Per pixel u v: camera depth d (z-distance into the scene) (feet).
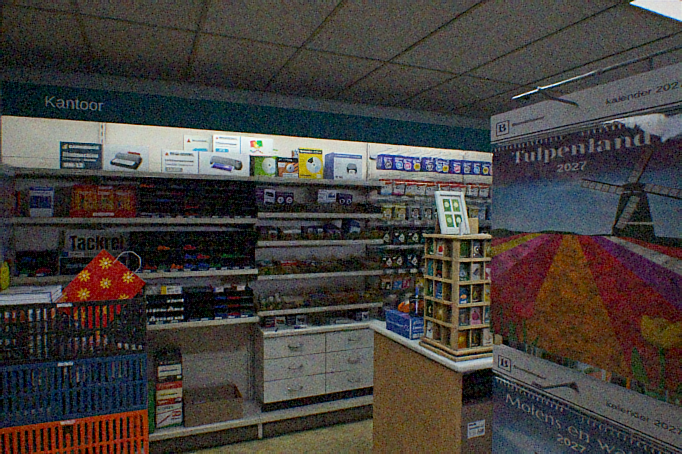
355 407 11.679
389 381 7.687
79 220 9.185
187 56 9.284
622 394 1.755
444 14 7.300
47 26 7.724
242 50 8.957
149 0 6.839
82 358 5.782
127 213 9.593
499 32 7.976
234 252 10.954
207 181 11.074
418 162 12.768
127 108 9.121
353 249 12.762
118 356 5.954
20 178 9.549
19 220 8.760
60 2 6.852
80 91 8.771
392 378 7.592
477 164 13.435
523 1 6.803
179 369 10.134
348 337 11.564
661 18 7.201
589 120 1.838
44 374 5.616
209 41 8.488
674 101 1.528
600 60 9.231
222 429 10.325
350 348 11.595
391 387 7.624
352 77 10.674
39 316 5.718
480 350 6.185
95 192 9.398
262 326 11.332
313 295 11.614
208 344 11.238
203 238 10.296
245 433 10.542
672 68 1.532
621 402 1.758
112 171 9.378
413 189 12.591
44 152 9.716
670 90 1.540
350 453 10.011
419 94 12.039
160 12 7.253
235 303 10.787
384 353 7.849
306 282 12.229
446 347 6.248
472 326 6.166
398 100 12.732
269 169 11.450
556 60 9.335
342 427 11.281
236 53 9.122
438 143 12.165
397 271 12.515
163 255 10.353
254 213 10.841
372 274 11.970
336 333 11.426
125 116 9.110
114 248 10.204
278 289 11.922
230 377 11.477
